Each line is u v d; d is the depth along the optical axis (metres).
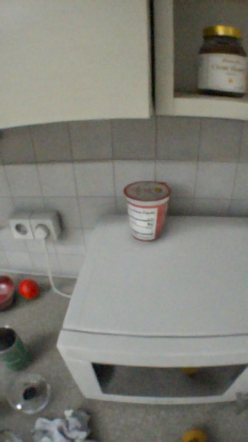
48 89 0.195
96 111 0.203
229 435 0.350
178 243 0.488
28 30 0.165
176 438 0.363
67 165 0.577
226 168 0.541
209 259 0.441
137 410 0.424
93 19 0.159
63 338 0.313
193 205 0.604
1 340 0.505
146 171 0.568
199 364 0.300
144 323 0.331
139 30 0.162
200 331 0.312
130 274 0.419
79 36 0.168
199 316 0.335
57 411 0.419
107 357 0.305
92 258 0.459
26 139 0.548
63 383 0.479
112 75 0.185
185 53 0.407
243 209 0.594
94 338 0.314
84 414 0.400
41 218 0.621
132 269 0.430
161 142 0.526
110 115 0.204
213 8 0.347
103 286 0.397
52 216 0.628
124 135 0.526
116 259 0.454
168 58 0.196
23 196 0.637
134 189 0.466
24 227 0.658
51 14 0.157
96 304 0.364
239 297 0.357
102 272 0.426
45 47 0.174
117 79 0.187
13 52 0.176
